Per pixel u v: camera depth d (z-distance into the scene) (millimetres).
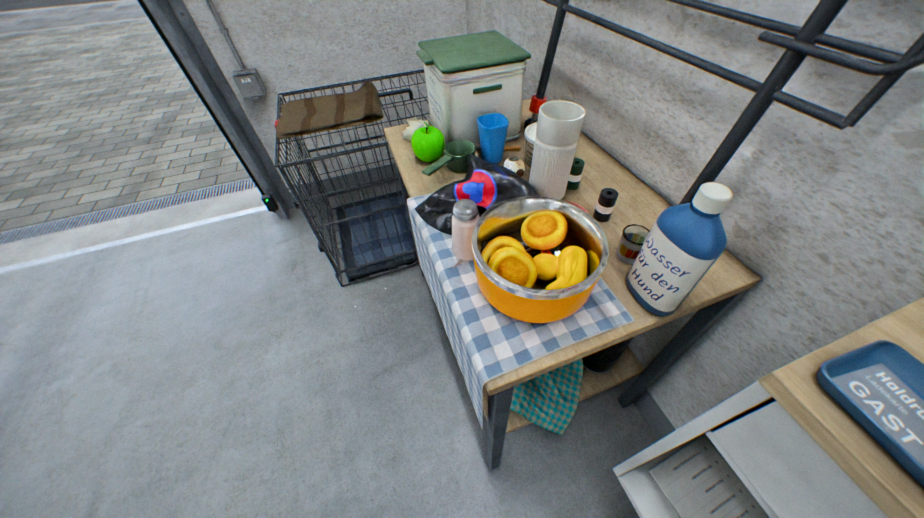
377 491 907
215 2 1110
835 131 417
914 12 336
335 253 1427
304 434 1007
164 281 1422
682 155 629
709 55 532
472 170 688
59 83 2992
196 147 2168
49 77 3100
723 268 565
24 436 1025
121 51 3565
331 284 1387
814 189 454
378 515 873
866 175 402
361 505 888
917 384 274
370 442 988
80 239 1612
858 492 260
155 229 1646
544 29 921
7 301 1374
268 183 1519
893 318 320
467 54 719
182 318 1295
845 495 269
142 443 1003
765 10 449
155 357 1189
